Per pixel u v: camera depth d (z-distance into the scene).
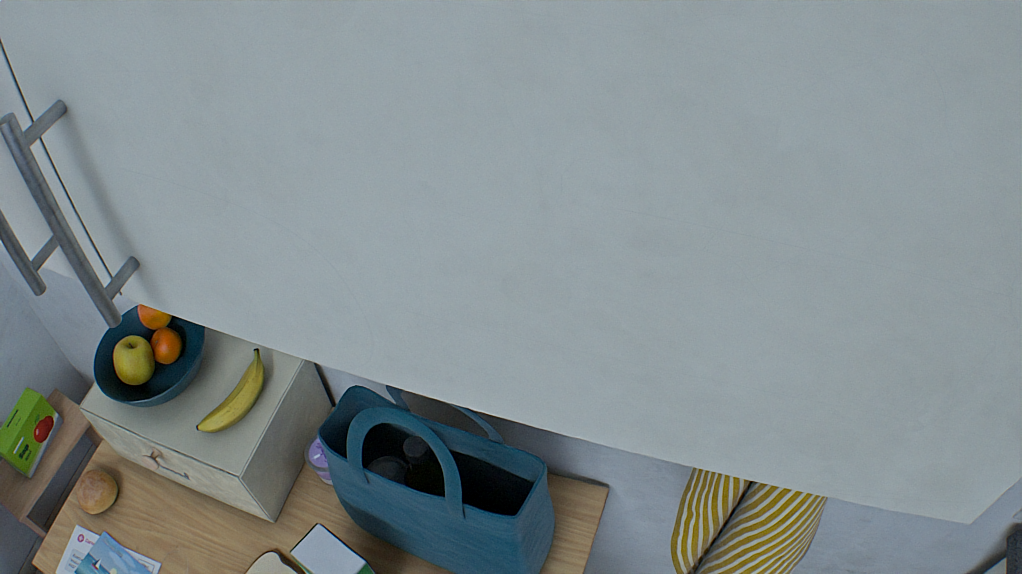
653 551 1.324
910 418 0.289
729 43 0.195
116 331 1.066
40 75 0.305
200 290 0.411
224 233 0.355
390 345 0.381
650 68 0.211
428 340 0.364
